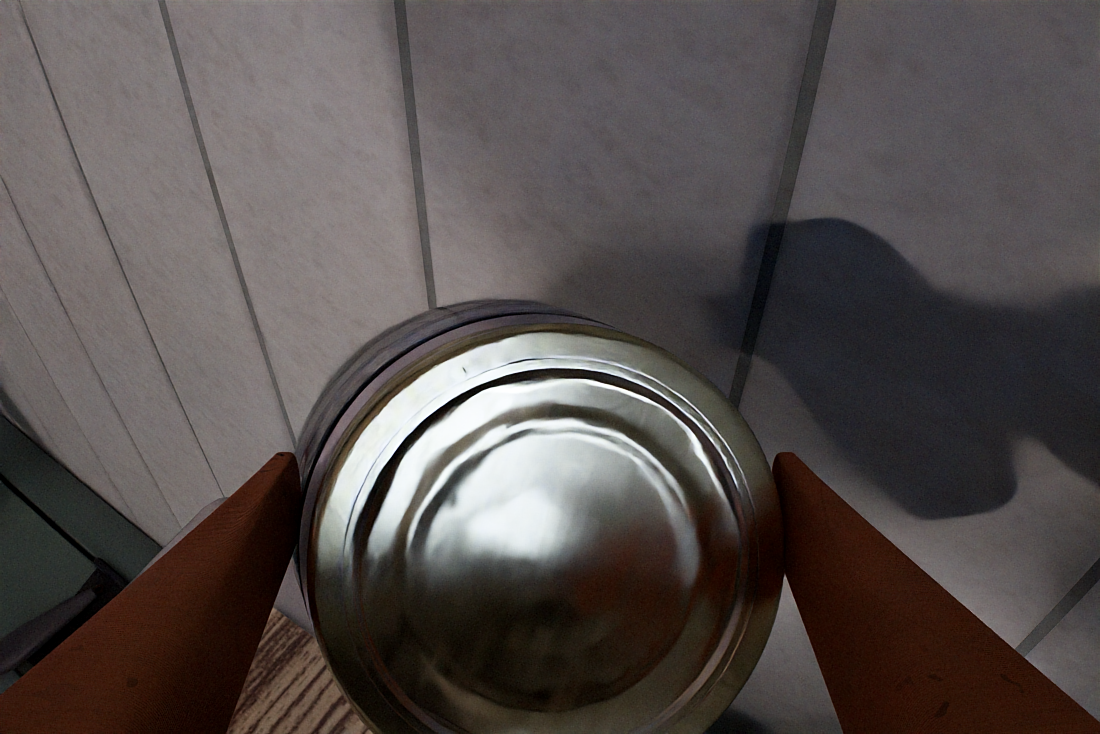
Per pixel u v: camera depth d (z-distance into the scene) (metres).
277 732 0.327
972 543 0.220
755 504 0.145
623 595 0.143
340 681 0.135
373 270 0.297
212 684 0.112
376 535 0.136
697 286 0.219
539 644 0.141
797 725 0.336
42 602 0.776
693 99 0.184
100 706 0.091
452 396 0.137
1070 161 0.145
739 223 0.199
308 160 0.278
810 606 0.133
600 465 0.142
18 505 0.836
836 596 0.122
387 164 0.257
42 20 0.318
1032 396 0.181
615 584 0.143
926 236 0.173
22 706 0.090
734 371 0.233
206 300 0.391
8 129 0.403
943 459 0.208
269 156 0.289
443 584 0.138
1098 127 0.138
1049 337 0.170
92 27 0.300
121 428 0.625
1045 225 0.156
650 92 0.189
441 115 0.230
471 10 0.202
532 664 0.141
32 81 0.355
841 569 0.122
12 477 0.855
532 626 0.141
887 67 0.155
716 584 0.146
